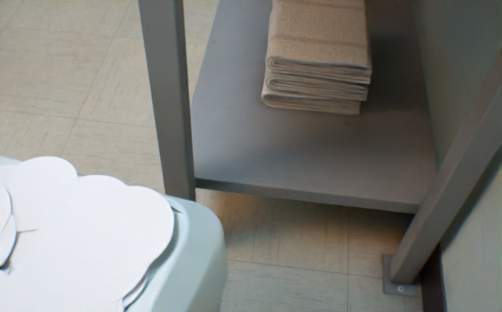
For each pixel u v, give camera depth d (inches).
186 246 17.85
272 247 38.76
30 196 19.30
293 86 35.21
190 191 31.46
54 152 43.93
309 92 35.38
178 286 17.31
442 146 36.71
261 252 38.48
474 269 28.50
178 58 23.26
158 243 17.29
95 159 43.57
